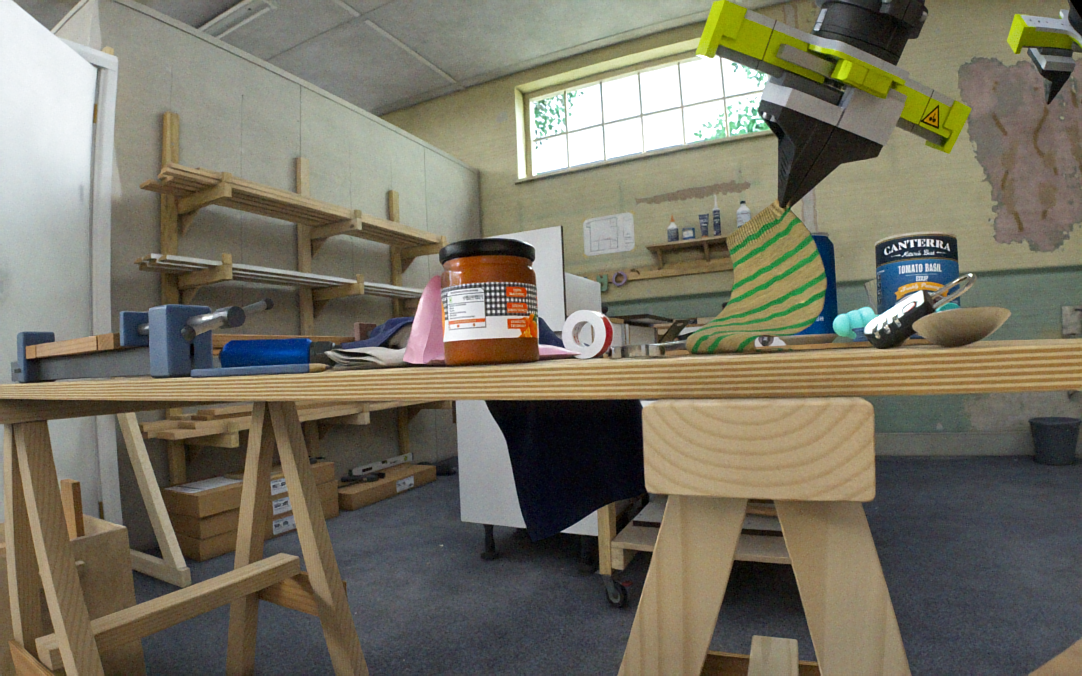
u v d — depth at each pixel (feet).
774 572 5.907
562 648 4.604
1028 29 1.389
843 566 0.866
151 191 7.625
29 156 5.337
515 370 0.959
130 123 7.311
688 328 7.527
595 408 3.043
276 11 11.751
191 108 8.186
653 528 5.628
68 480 3.597
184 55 8.041
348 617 3.624
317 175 10.576
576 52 14.480
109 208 6.660
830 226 11.976
